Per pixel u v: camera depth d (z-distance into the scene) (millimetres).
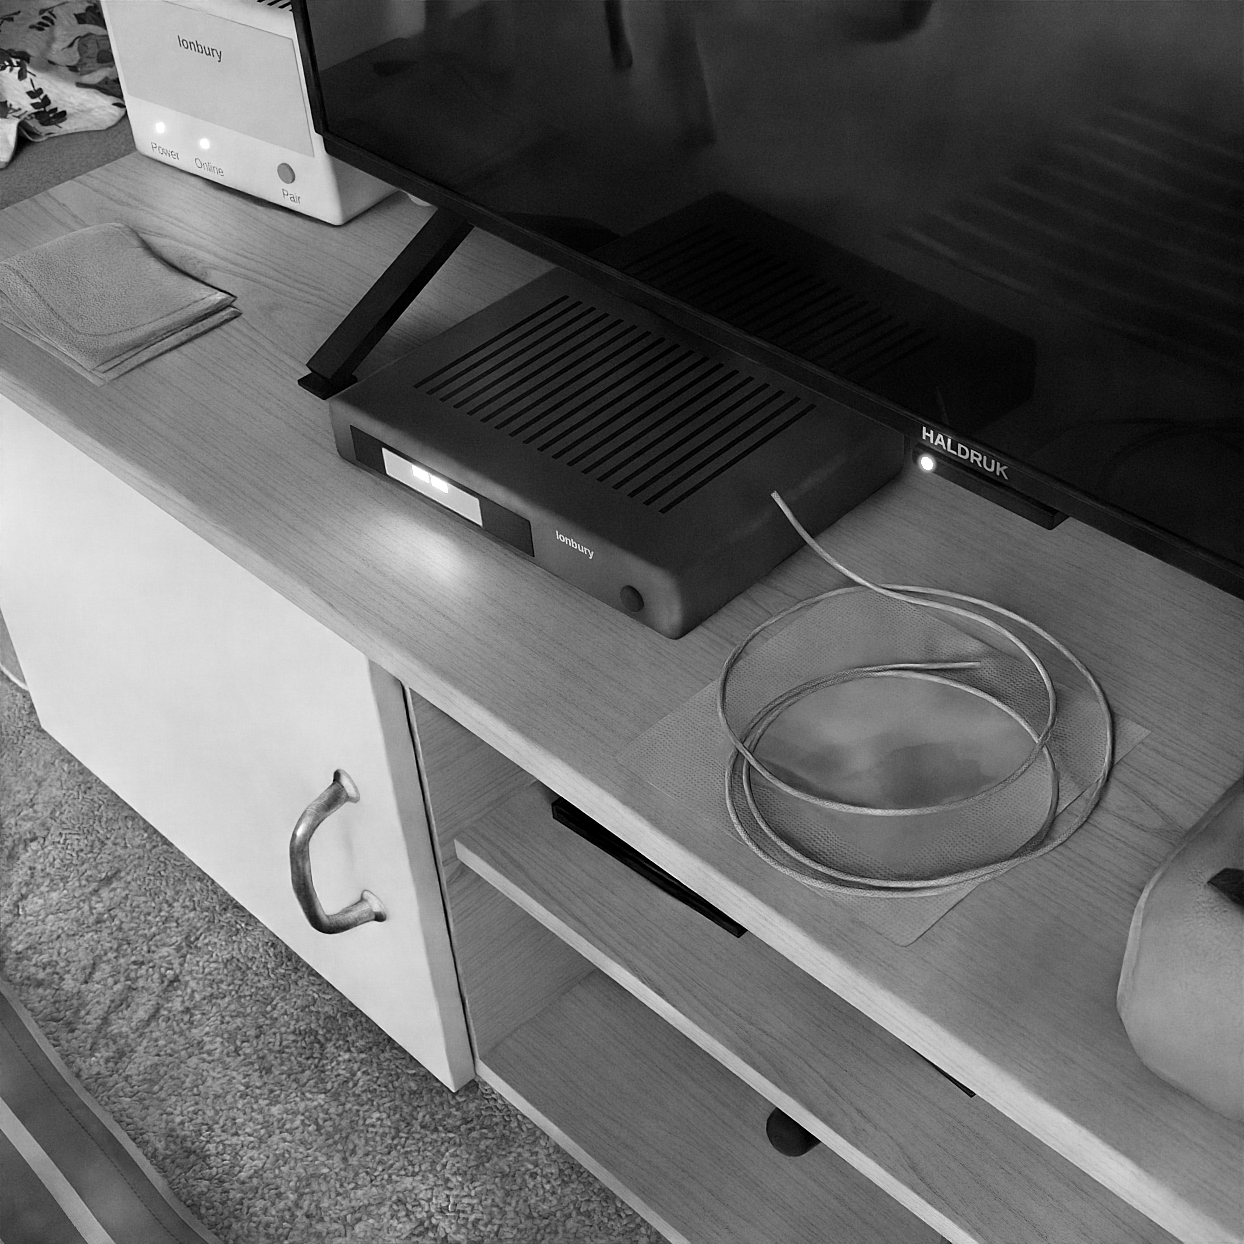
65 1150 1284
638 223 1004
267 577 1010
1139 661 895
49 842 1514
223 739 1215
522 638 938
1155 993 675
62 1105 1312
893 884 801
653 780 859
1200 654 895
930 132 829
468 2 1018
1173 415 806
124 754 1381
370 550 997
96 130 1510
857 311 915
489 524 976
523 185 1061
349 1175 1268
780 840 822
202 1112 1313
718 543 914
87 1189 1260
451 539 999
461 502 983
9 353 1165
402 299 1112
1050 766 844
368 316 1112
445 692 921
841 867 813
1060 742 858
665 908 1057
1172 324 784
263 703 1135
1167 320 785
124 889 1471
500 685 914
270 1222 1246
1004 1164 923
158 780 1352
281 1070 1335
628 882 1072
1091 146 771
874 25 822
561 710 898
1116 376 819
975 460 907
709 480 949
